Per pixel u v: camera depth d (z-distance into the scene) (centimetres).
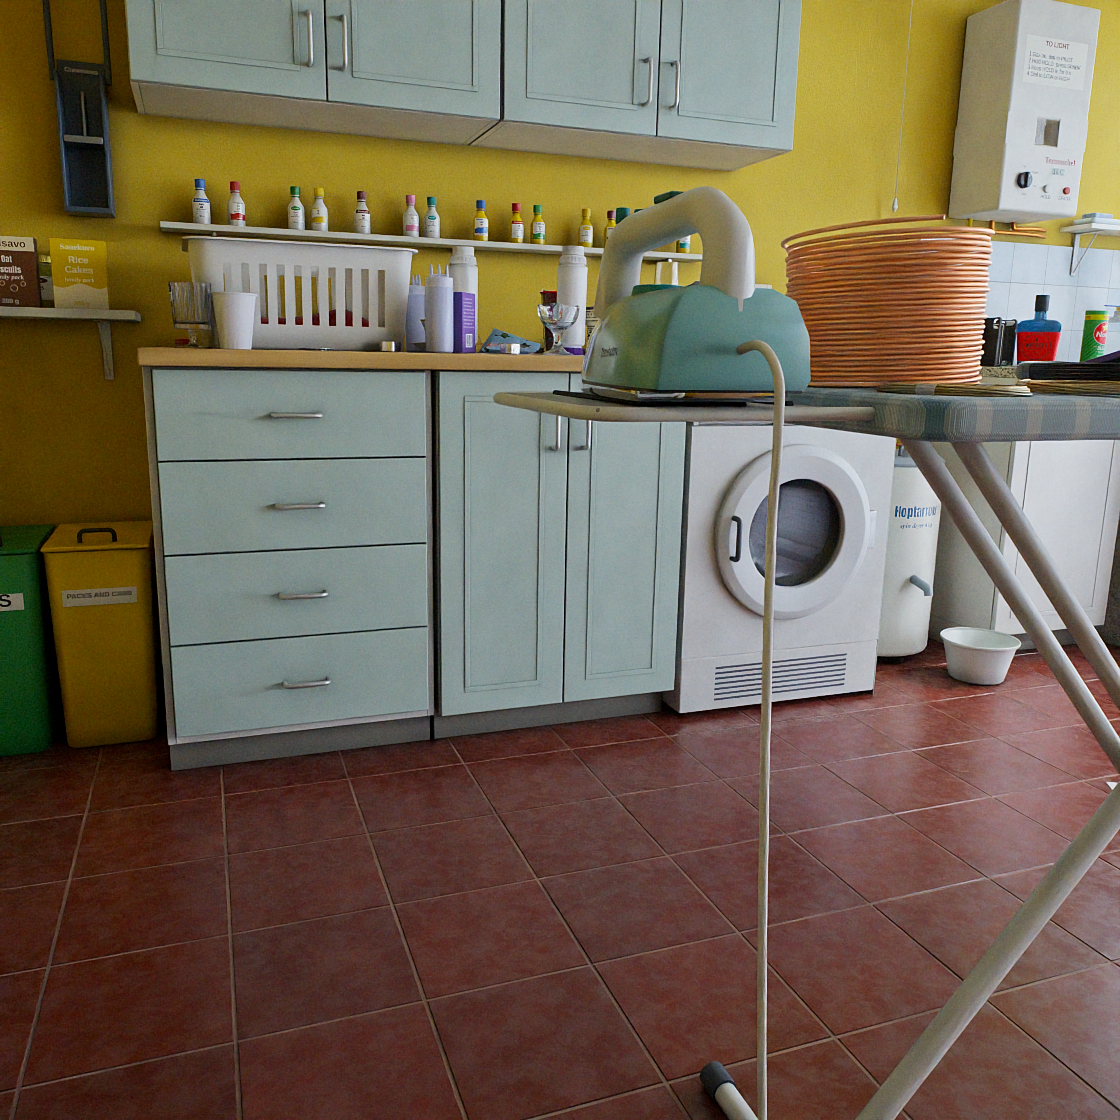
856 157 296.6
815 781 209.8
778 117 250.5
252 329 193.8
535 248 257.5
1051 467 288.6
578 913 158.5
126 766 210.3
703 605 239.7
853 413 69.1
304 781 204.8
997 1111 118.4
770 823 190.4
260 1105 117.0
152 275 235.4
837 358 82.0
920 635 291.6
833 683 258.9
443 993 138.1
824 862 176.1
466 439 209.5
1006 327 316.4
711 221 63.0
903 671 285.1
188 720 200.8
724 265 62.4
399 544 210.0
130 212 231.1
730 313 62.6
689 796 201.4
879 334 80.0
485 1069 123.6
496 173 259.5
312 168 243.2
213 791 199.4
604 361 72.8
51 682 222.3
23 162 221.6
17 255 208.7
